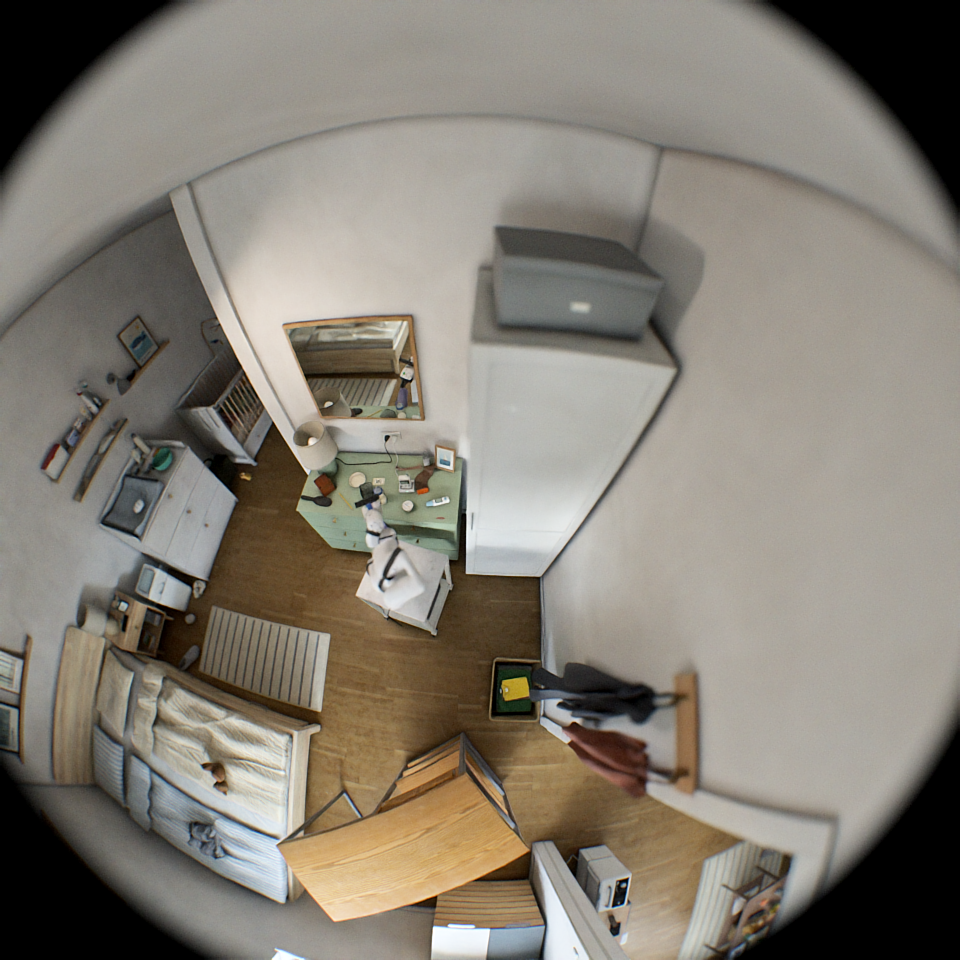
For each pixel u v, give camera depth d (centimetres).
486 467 119.6
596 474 119.1
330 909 41.1
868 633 17.1
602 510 132.6
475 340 76.6
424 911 77.2
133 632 143.5
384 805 87.7
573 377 82.2
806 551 33.2
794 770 18.5
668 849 97.4
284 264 103.0
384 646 207.6
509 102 41.7
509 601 229.8
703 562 62.5
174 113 10.2
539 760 159.8
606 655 107.3
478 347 76.1
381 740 166.8
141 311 166.1
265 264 101.7
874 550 19.6
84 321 109.7
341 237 96.3
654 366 74.8
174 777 88.5
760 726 30.8
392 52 14.4
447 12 7.5
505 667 190.9
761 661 37.2
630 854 102.2
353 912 42.3
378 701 183.6
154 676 123.2
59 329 88.2
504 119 60.9
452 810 82.5
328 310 123.5
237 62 7.4
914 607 10.6
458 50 15.2
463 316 126.3
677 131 32.9
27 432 75.3
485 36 11.8
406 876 60.1
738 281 47.2
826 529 29.5
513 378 84.3
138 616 152.9
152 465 187.3
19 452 69.1
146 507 161.2
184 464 195.6
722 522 57.5
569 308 73.4
